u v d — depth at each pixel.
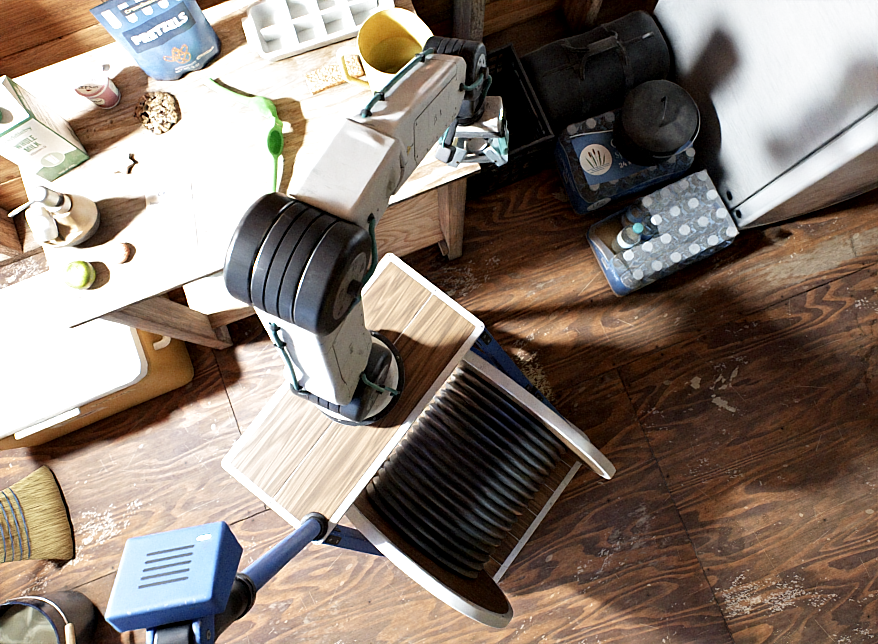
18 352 1.639
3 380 1.629
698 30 1.796
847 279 2.058
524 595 1.918
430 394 1.179
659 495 1.960
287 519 1.147
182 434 1.989
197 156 1.282
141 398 1.916
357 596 1.918
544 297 2.051
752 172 1.801
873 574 1.925
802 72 1.469
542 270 2.064
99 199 1.269
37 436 1.822
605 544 1.939
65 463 1.977
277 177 1.275
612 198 1.995
